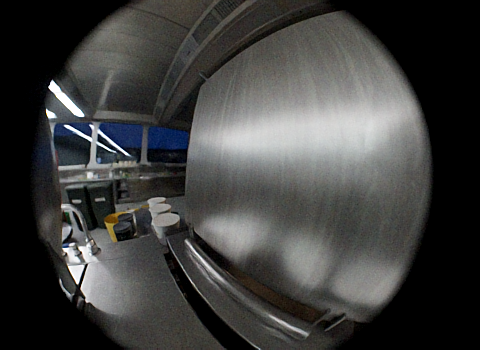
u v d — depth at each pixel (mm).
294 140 154
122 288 111
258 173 203
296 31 100
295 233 144
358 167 84
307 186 138
